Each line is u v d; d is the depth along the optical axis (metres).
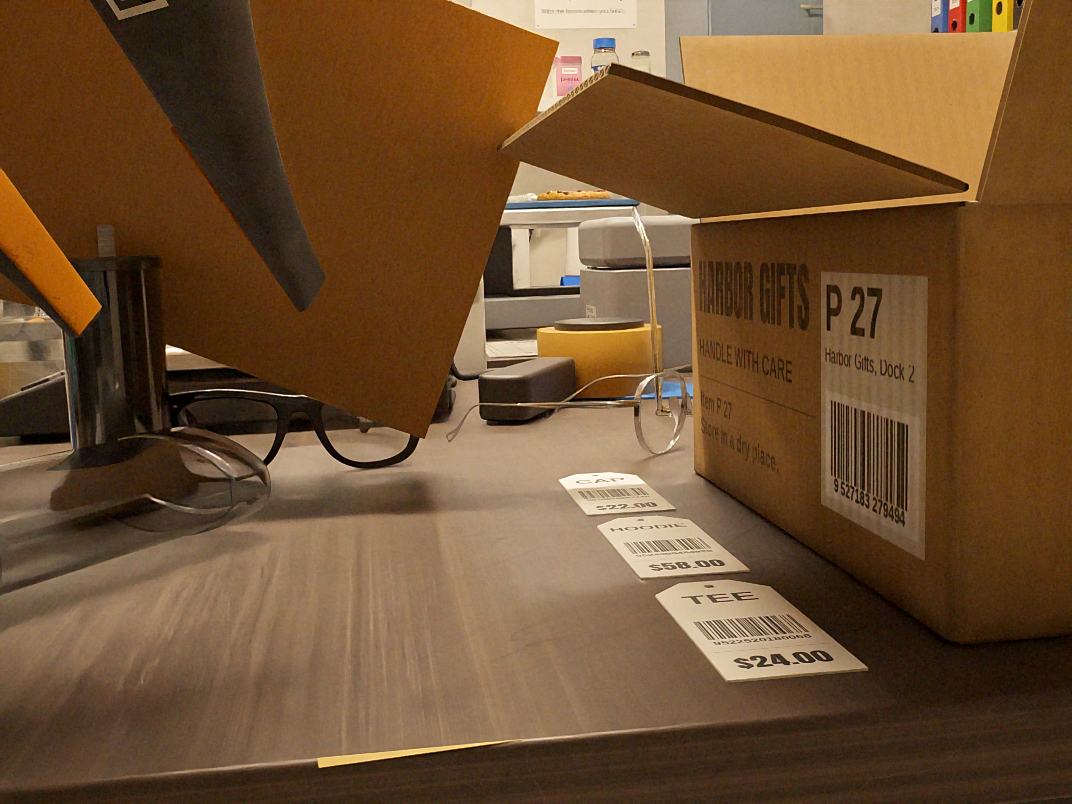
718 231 0.532
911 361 0.348
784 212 0.584
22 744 0.288
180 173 0.580
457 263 0.585
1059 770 0.302
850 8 3.462
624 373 0.879
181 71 0.320
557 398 0.833
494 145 0.562
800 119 0.597
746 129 0.318
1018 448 0.327
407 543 0.473
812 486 0.433
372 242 0.585
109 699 0.316
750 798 0.291
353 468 0.641
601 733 0.284
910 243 0.345
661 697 0.304
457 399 0.918
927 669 0.317
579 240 1.096
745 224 0.494
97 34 0.552
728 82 0.596
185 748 0.283
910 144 0.601
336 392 0.616
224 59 0.319
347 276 0.593
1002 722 0.298
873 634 0.347
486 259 0.582
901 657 0.327
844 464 0.402
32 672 0.339
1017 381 0.324
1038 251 0.320
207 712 0.305
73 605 0.404
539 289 1.842
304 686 0.321
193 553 0.469
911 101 0.607
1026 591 0.333
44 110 0.554
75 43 0.549
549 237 3.422
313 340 0.607
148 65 0.321
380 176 0.573
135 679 0.330
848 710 0.293
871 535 0.383
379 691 0.315
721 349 0.535
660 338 0.905
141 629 0.375
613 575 0.417
